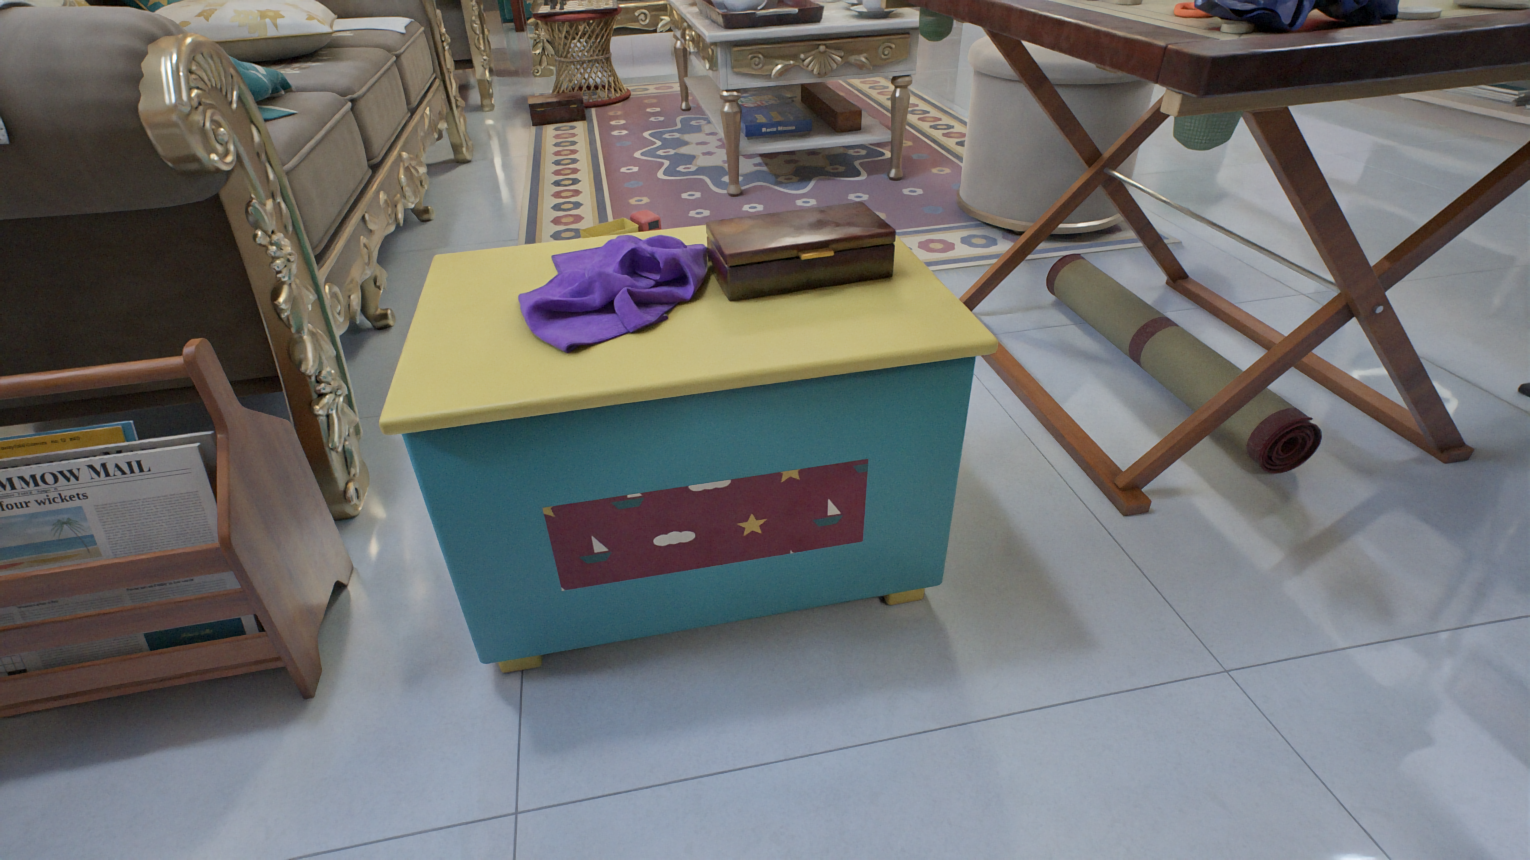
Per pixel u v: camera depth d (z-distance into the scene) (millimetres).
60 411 1158
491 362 758
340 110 1442
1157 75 727
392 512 1193
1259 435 1160
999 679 906
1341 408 1318
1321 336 1042
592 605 880
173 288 1098
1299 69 684
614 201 2300
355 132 1504
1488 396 1331
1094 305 1517
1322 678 891
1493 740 826
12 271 1050
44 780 852
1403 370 1076
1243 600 987
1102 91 1718
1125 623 965
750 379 728
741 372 726
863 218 881
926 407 814
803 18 2057
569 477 778
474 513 780
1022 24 934
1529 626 942
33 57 812
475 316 841
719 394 757
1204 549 1062
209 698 927
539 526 805
